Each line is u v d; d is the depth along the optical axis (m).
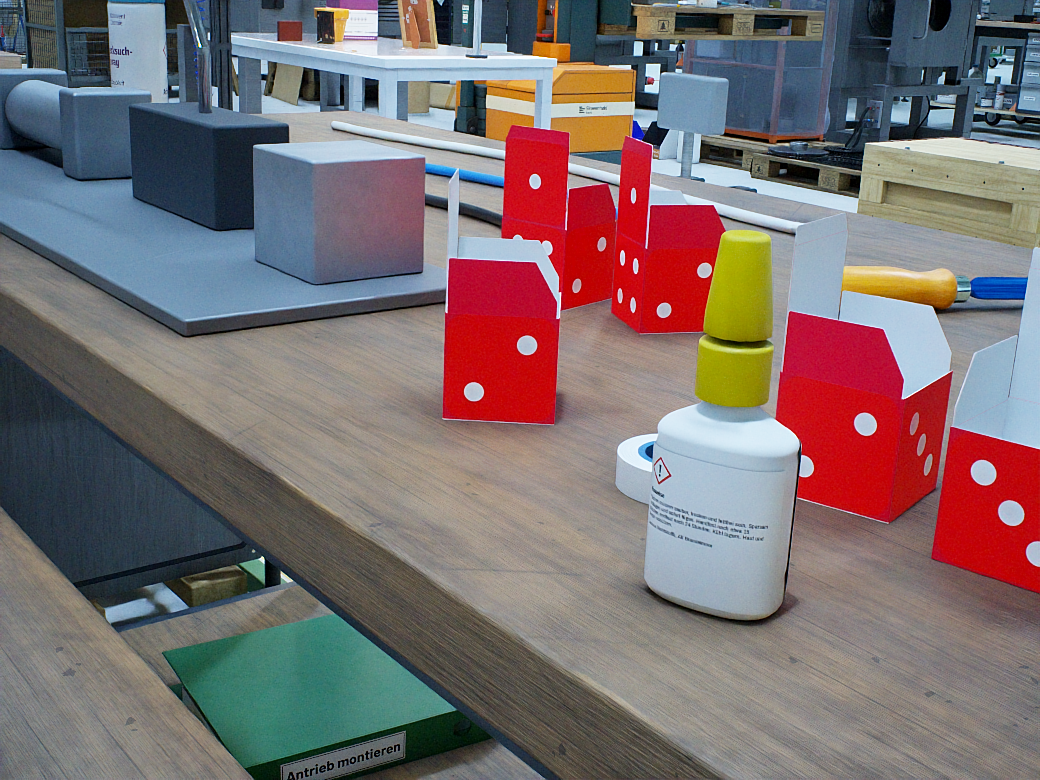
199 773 0.331
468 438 0.578
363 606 0.487
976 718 0.372
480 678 0.429
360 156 0.805
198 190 0.961
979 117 12.005
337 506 0.499
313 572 0.516
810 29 6.681
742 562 0.413
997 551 0.458
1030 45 10.415
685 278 0.757
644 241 0.746
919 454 0.517
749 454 0.404
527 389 0.595
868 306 0.544
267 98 11.360
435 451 0.561
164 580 2.149
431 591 0.446
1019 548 0.452
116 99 1.135
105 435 1.996
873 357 0.493
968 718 0.372
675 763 0.356
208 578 2.169
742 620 0.423
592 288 0.823
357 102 6.222
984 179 3.034
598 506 0.510
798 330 0.510
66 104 1.129
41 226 0.940
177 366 0.663
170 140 0.988
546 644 0.403
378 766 1.495
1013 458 0.448
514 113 6.012
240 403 0.611
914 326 0.534
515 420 0.599
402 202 0.822
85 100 1.119
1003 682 0.392
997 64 22.269
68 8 11.126
